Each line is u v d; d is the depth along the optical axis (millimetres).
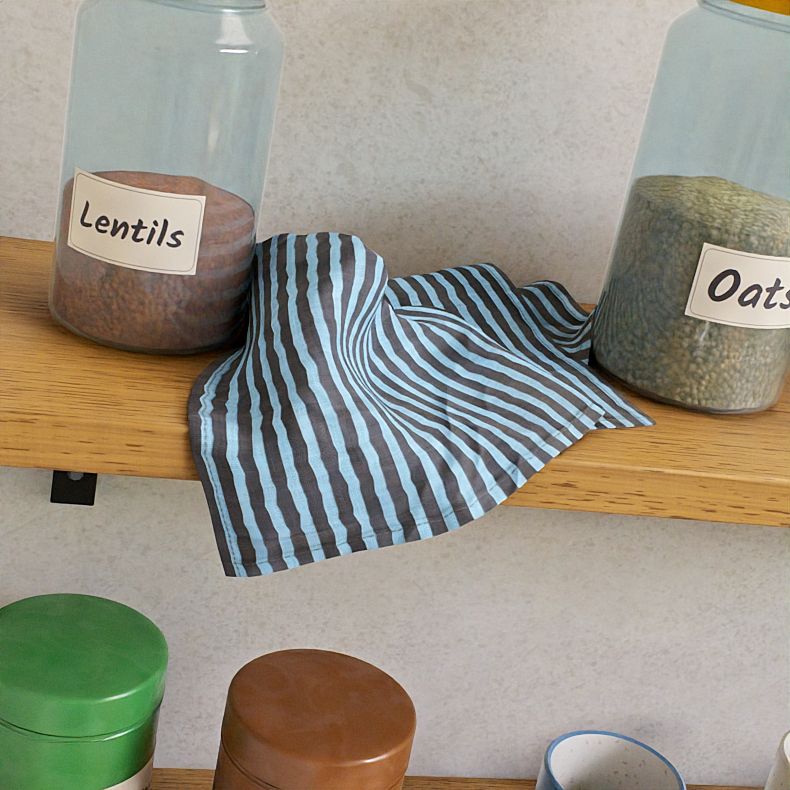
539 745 975
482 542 901
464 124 789
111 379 620
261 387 612
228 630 894
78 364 628
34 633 781
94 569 859
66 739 746
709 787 1000
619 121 804
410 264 817
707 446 674
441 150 793
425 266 819
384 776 750
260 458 588
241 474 589
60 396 596
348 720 763
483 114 789
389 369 662
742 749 1010
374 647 919
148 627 806
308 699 773
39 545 846
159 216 619
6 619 788
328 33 756
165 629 885
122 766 771
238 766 753
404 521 609
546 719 967
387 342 671
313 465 588
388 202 799
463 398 658
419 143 789
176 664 897
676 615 952
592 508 642
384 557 893
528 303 773
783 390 761
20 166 755
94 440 585
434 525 611
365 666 811
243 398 618
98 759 758
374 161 788
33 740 746
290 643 906
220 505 597
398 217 804
